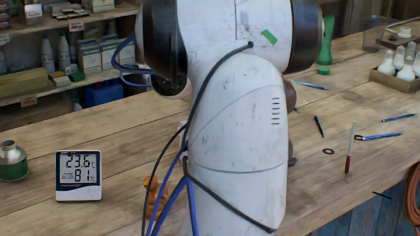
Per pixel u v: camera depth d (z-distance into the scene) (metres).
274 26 0.589
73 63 3.088
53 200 1.191
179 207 1.180
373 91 1.770
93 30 3.112
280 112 0.551
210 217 0.567
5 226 1.107
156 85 0.974
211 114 0.539
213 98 0.537
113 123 1.524
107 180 1.267
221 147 0.540
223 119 0.534
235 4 0.588
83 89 3.284
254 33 0.587
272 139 0.546
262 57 0.601
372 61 2.022
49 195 1.208
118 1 2.935
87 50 2.912
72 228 1.107
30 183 1.248
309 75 1.882
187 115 1.581
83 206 1.174
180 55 0.580
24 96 2.703
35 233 1.090
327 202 1.214
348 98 1.716
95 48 2.935
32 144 1.407
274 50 0.598
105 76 2.959
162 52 0.584
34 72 2.735
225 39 0.581
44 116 2.841
